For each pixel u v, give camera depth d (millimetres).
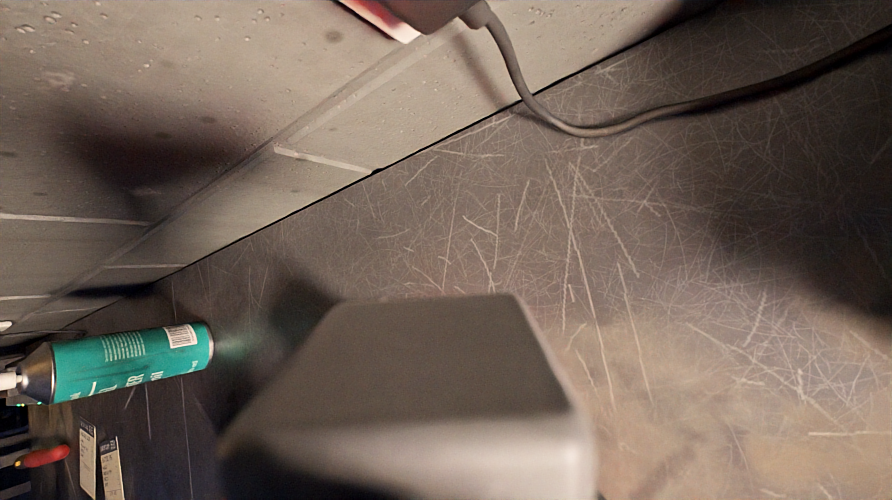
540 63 239
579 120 252
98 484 794
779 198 195
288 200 392
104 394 778
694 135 216
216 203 361
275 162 301
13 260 407
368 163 338
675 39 221
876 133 176
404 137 302
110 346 440
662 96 225
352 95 238
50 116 199
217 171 298
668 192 223
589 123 248
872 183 177
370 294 358
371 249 357
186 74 189
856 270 179
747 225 202
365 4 153
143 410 662
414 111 266
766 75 198
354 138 287
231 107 222
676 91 221
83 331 828
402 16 131
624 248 236
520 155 275
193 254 528
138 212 346
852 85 181
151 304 648
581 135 244
